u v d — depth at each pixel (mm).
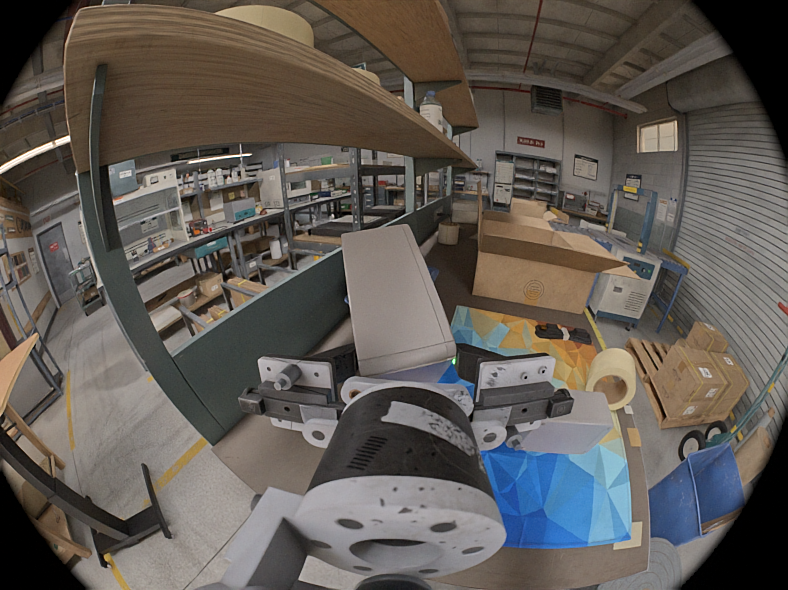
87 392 897
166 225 1814
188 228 2162
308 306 533
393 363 157
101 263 139
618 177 3200
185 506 580
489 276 735
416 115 282
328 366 112
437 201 1588
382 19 354
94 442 576
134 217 1437
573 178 4086
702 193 875
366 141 472
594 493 180
